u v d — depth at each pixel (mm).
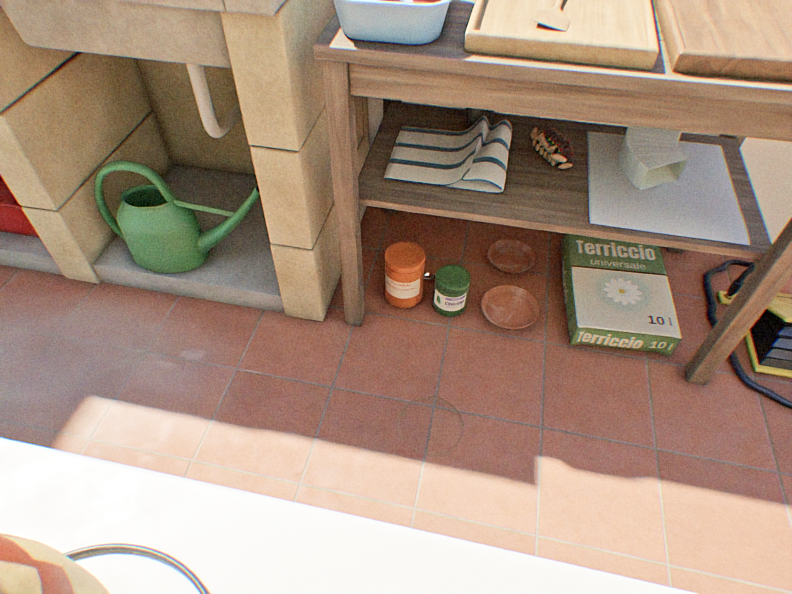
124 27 1013
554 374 1378
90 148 1464
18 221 1573
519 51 880
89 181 1480
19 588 224
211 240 1470
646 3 944
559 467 1219
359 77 971
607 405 1320
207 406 1324
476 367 1393
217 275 1510
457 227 1739
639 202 1190
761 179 1515
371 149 1340
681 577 1073
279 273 1377
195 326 1484
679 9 959
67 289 1574
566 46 859
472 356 1415
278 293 1466
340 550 339
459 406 1320
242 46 953
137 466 1226
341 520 351
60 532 347
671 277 1593
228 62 1024
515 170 1282
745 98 836
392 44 921
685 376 1370
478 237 1708
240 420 1299
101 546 337
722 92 837
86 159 1456
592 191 1222
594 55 859
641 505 1164
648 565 1088
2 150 1267
